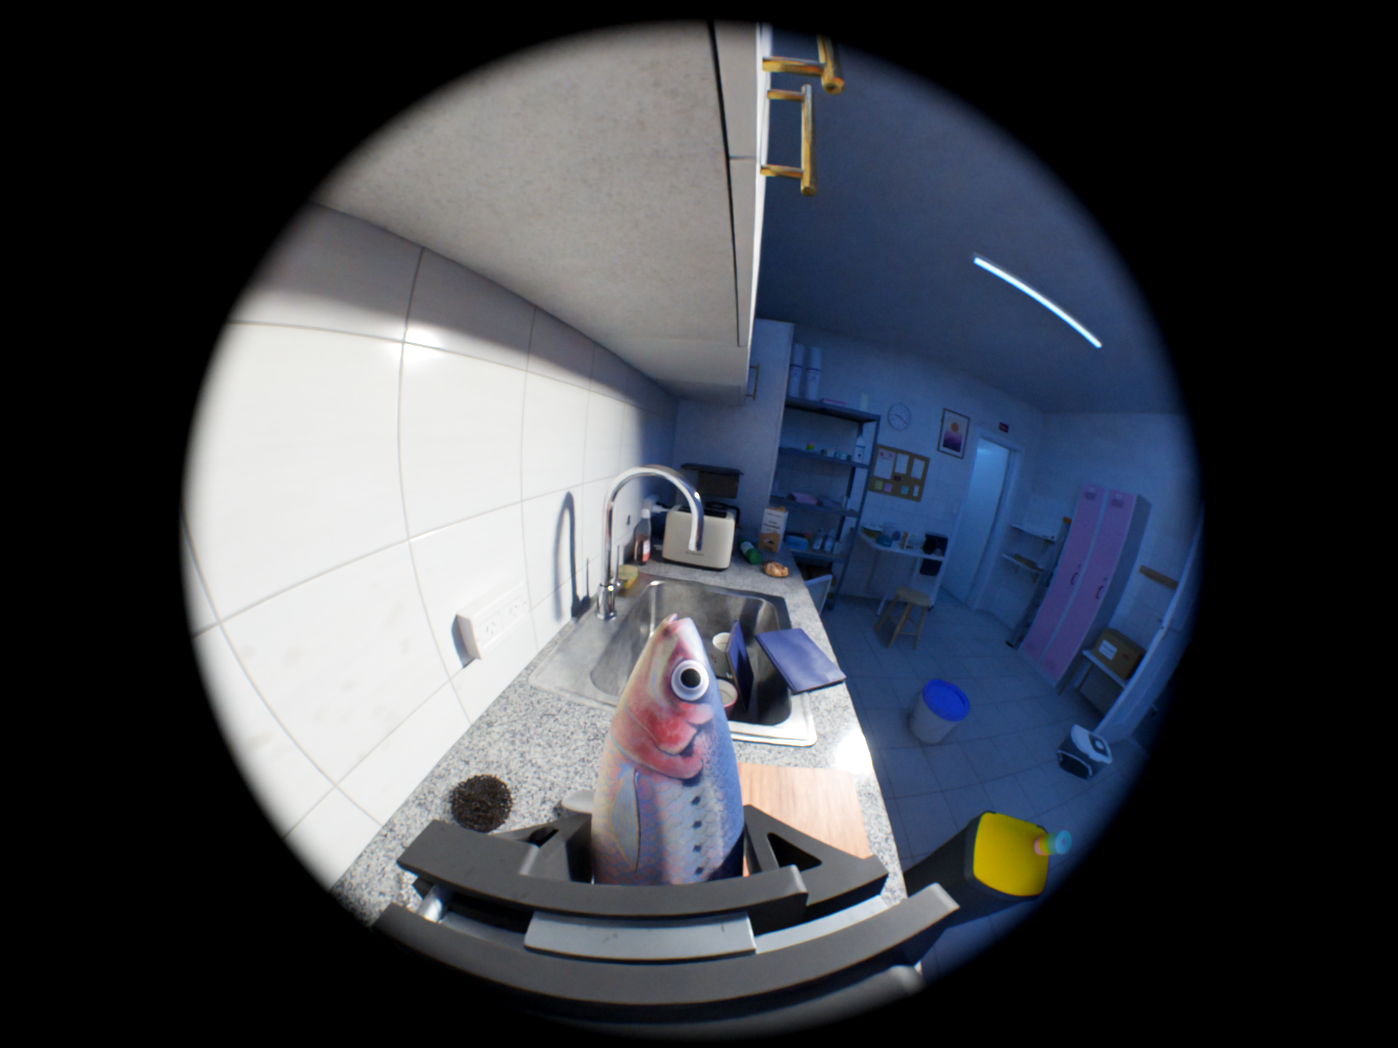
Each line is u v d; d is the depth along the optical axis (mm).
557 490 511
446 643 283
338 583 146
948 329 1457
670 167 102
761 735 391
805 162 110
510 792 236
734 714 613
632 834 55
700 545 570
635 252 207
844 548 2767
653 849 54
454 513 287
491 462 335
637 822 56
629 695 84
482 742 295
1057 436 1709
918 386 2189
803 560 2871
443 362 220
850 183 617
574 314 361
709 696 85
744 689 630
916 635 1949
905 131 278
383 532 194
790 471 2652
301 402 92
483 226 135
